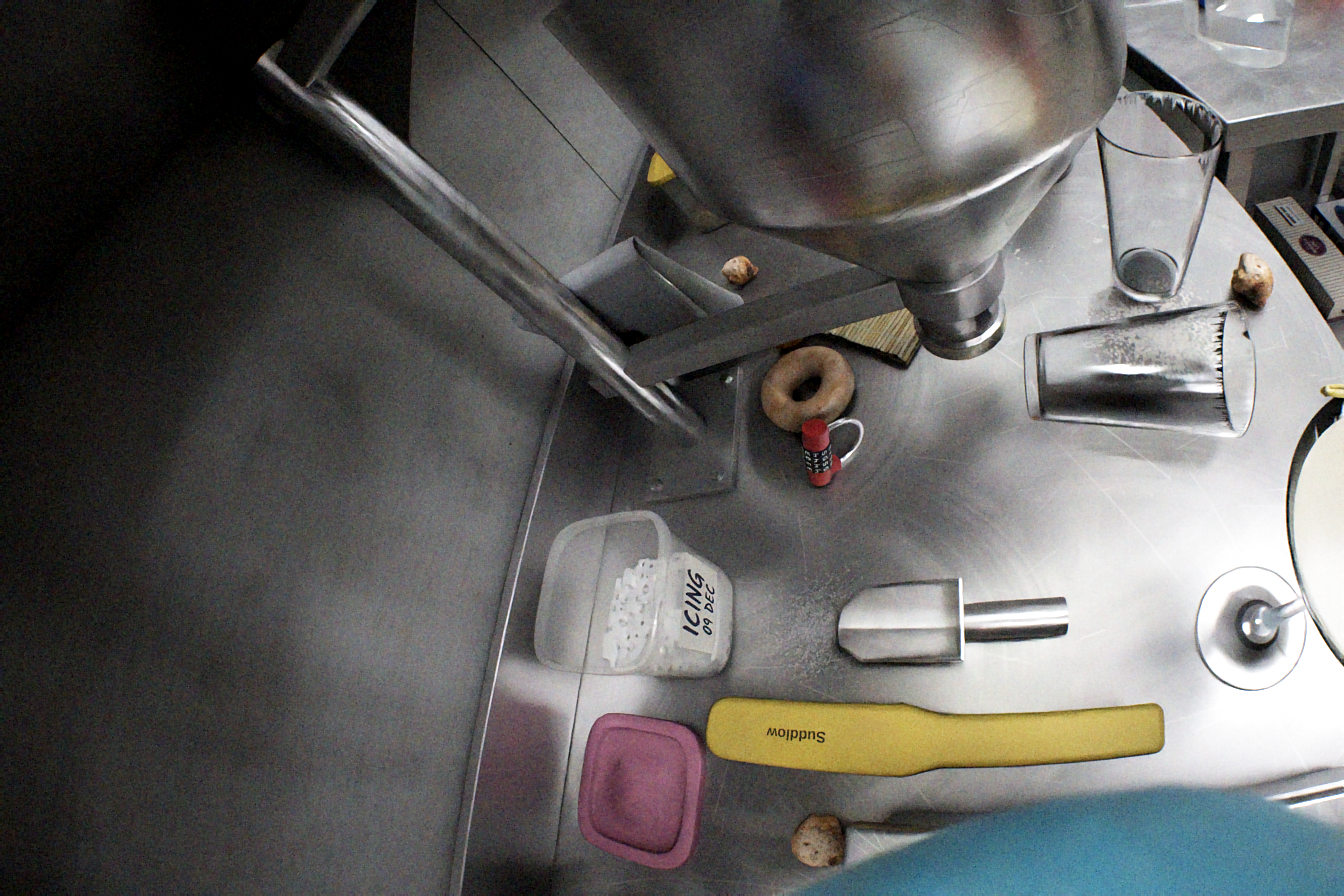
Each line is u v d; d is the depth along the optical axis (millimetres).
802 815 288
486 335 454
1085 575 263
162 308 215
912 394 399
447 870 293
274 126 282
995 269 260
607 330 393
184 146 220
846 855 189
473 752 343
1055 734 193
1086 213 370
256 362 271
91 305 174
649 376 411
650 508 504
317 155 316
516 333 488
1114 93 117
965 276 262
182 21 122
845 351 461
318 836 228
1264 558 193
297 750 239
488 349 454
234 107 251
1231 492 222
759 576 401
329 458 309
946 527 334
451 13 449
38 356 145
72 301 163
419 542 359
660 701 392
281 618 257
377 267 362
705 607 356
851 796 278
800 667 344
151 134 170
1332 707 131
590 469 521
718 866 295
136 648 174
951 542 327
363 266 351
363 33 251
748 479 454
